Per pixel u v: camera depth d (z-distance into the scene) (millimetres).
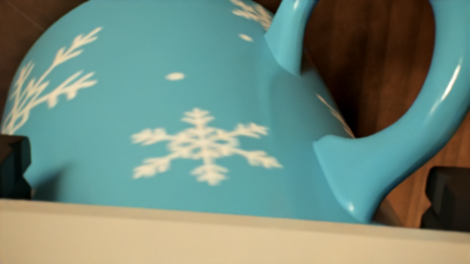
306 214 130
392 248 84
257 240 83
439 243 86
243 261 79
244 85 167
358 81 244
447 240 87
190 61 174
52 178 149
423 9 235
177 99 159
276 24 197
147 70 171
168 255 79
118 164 142
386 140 134
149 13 197
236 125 151
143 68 172
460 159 265
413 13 235
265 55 188
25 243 79
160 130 149
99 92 168
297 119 163
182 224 85
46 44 209
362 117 251
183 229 84
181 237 83
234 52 182
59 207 89
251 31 198
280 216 127
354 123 251
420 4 234
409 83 247
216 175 135
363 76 243
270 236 84
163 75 168
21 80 207
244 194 131
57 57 196
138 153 143
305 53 218
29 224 83
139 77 169
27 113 183
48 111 174
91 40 193
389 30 237
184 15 196
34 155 162
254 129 151
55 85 183
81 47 192
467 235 90
